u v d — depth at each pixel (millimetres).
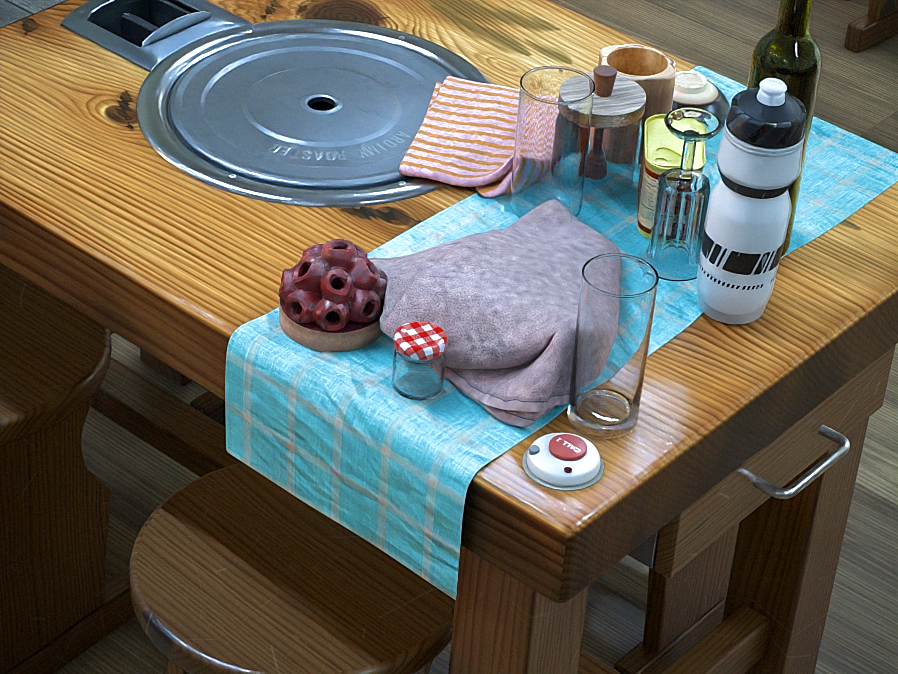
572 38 2479
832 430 2129
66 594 2596
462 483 1852
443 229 2145
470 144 2249
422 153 2228
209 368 2035
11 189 2157
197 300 2025
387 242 2121
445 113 2300
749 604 2528
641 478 1861
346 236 2126
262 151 2237
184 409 2772
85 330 2452
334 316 1970
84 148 2226
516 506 1828
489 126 2277
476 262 1984
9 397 2347
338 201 2167
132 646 2683
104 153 2221
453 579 1907
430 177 2199
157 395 2792
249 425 2016
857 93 3909
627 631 2758
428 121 2283
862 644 2766
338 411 1924
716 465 1966
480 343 1918
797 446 2110
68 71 2349
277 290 2046
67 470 2500
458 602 2035
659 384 1966
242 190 2172
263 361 1969
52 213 2127
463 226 2152
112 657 2666
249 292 2041
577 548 1819
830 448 2358
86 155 2216
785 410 2034
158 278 2050
